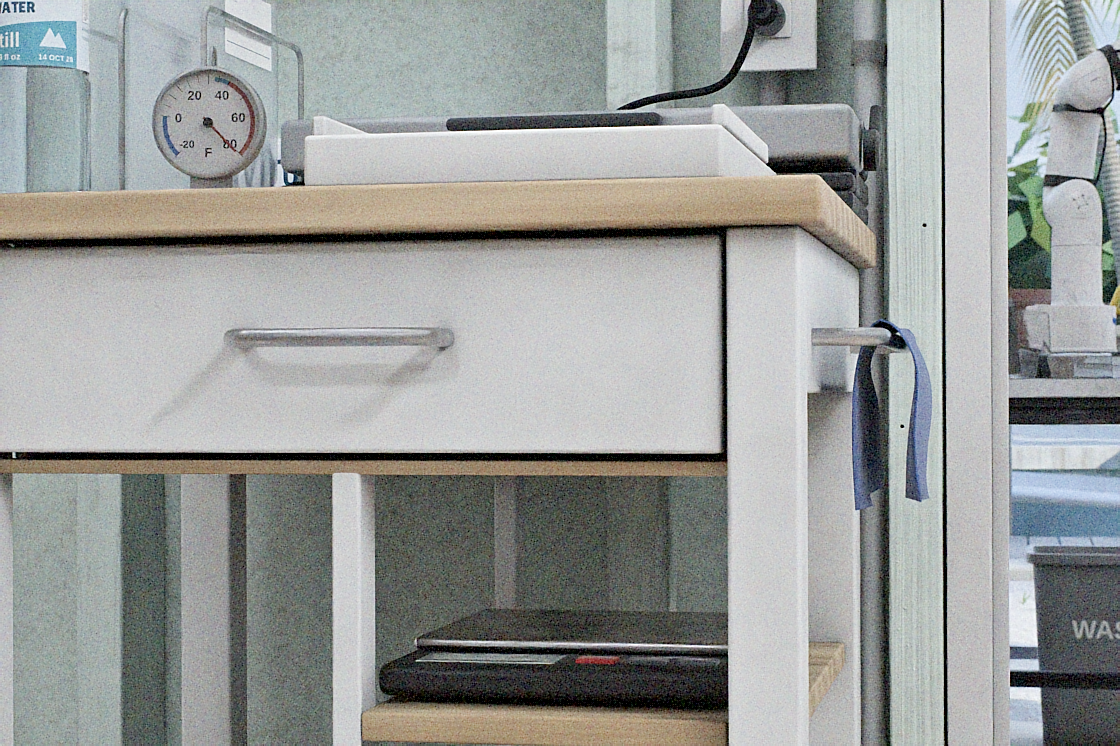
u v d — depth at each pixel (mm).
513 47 1707
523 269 1173
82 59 1262
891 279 1560
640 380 1160
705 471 1163
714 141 1153
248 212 1182
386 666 1230
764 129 1421
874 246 1537
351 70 1732
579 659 1229
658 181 1138
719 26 1675
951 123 1552
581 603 1694
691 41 1679
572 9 1698
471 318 1178
